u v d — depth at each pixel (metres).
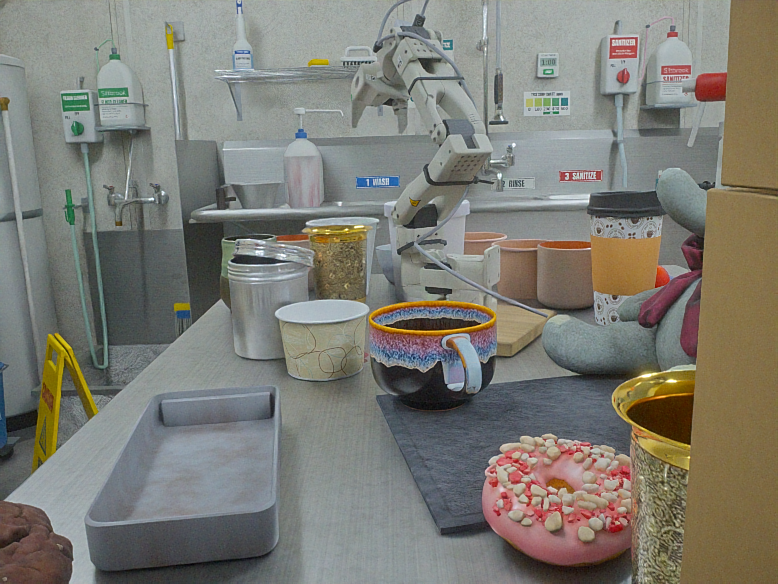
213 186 2.929
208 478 0.452
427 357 0.516
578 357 0.600
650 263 0.771
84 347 3.195
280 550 0.375
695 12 2.902
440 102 0.759
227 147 2.957
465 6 2.892
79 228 3.078
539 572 0.348
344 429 0.535
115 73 2.790
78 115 2.882
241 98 2.965
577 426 0.514
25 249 2.651
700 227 0.526
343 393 0.613
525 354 0.708
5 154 2.603
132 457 0.455
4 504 0.252
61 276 3.123
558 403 0.560
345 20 2.901
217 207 2.472
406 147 2.954
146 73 2.940
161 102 2.966
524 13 2.900
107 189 3.042
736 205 0.177
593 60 2.942
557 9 2.897
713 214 0.187
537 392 0.588
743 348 0.178
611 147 2.959
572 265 0.865
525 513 0.351
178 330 3.055
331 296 0.878
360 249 0.876
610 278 0.780
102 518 0.379
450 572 0.351
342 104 2.974
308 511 0.415
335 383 0.639
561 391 0.588
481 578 0.345
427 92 0.733
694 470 0.204
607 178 2.987
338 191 2.991
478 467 0.456
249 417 0.546
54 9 2.881
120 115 2.821
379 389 0.620
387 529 0.393
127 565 0.355
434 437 0.505
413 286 0.824
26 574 0.215
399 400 0.579
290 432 0.532
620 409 0.271
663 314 0.566
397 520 0.402
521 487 0.359
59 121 2.979
